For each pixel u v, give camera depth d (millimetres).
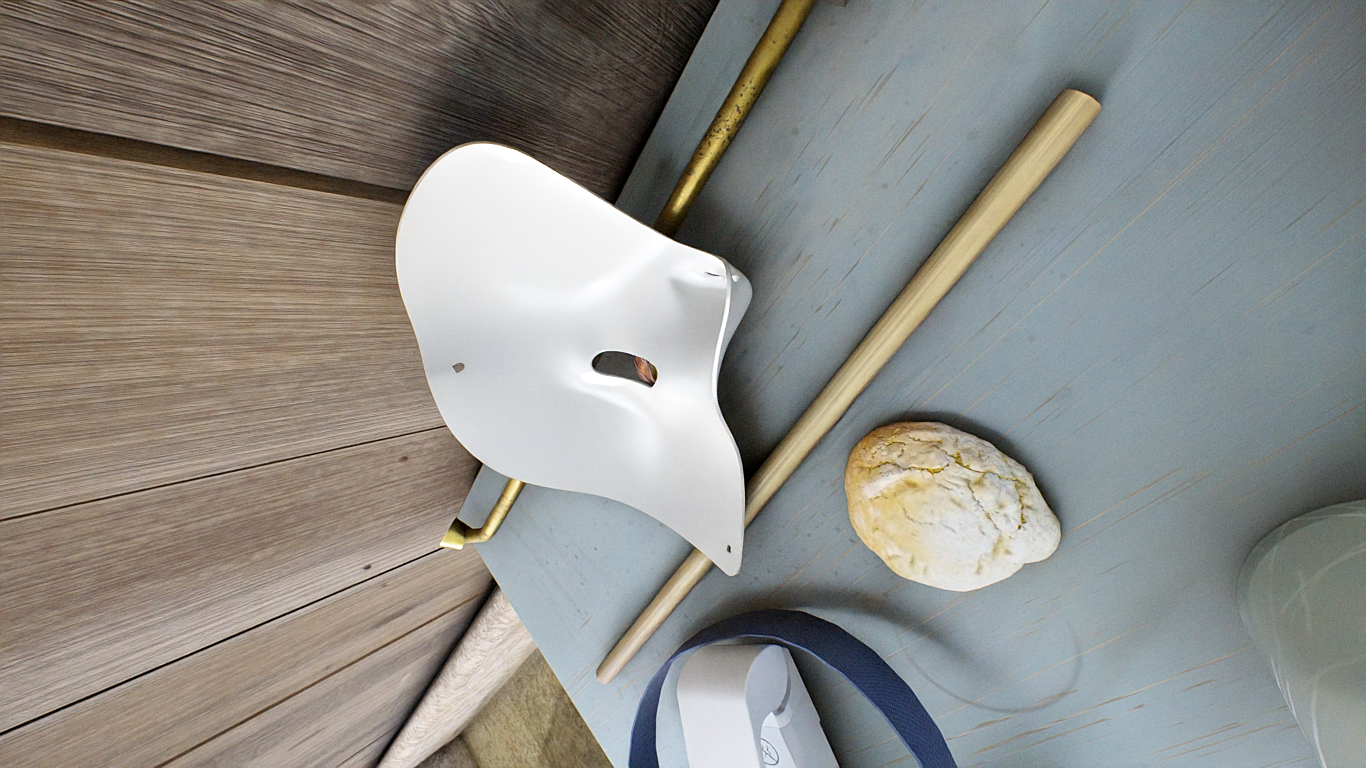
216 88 118
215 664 317
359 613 410
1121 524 137
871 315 167
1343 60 101
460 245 177
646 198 214
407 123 154
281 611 323
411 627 527
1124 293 129
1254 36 108
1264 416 117
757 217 186
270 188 141
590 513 270
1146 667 138
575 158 209
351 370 211
